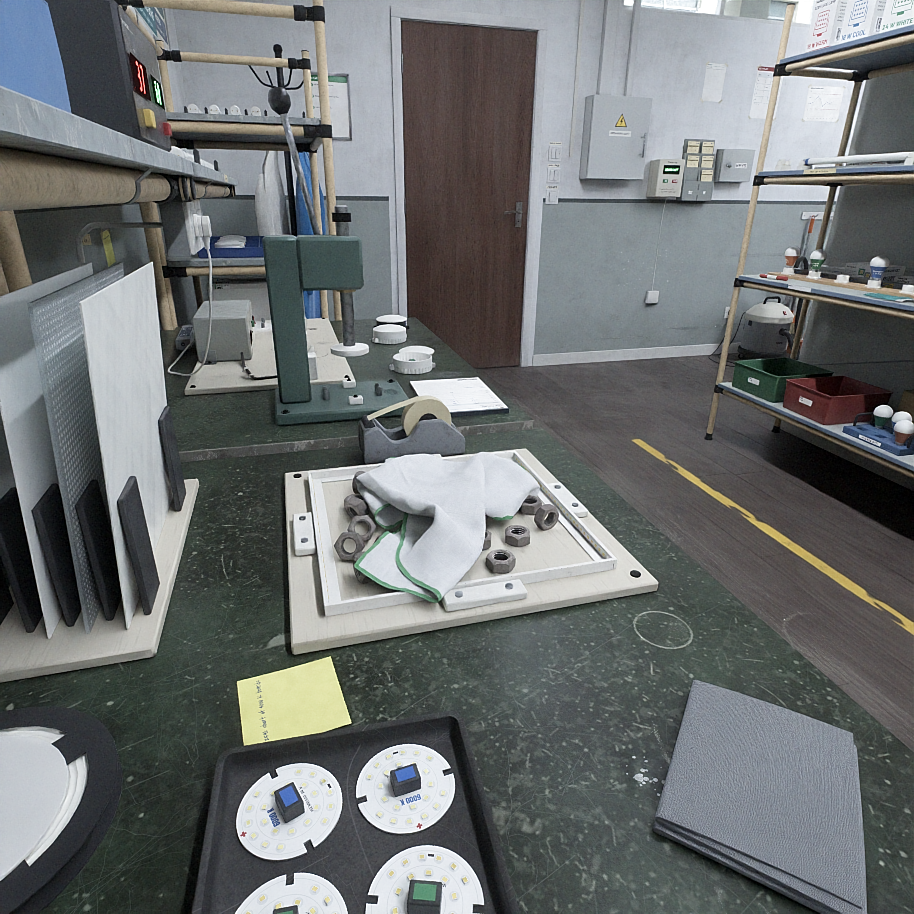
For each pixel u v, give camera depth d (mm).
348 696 473
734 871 353
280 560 647
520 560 631
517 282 4023
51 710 437
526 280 4022
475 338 4095
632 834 373
